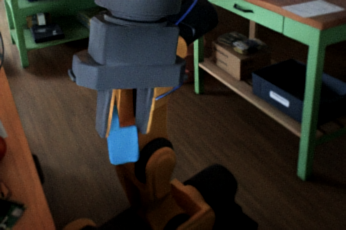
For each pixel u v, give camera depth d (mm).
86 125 2416
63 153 2187
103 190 1911
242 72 2308
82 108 2595
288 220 1675
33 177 757
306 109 1764
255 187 1858
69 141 2282
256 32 2687
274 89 2017
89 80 380
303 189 1825
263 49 2376
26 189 729
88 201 1853
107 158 2123
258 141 2161
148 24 378
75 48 3503
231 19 3877
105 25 376
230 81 2325
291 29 1756
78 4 3881
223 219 1462
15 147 846
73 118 2496
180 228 1285
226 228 1442
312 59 1673
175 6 379
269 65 2204
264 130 2245
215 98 2589
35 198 707
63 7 3827
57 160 2137
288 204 1753
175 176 1962
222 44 2483
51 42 3287
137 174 1138
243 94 2187
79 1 3876
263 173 1937
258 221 1681
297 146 2100
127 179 1271
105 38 375
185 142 2198
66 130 2383
